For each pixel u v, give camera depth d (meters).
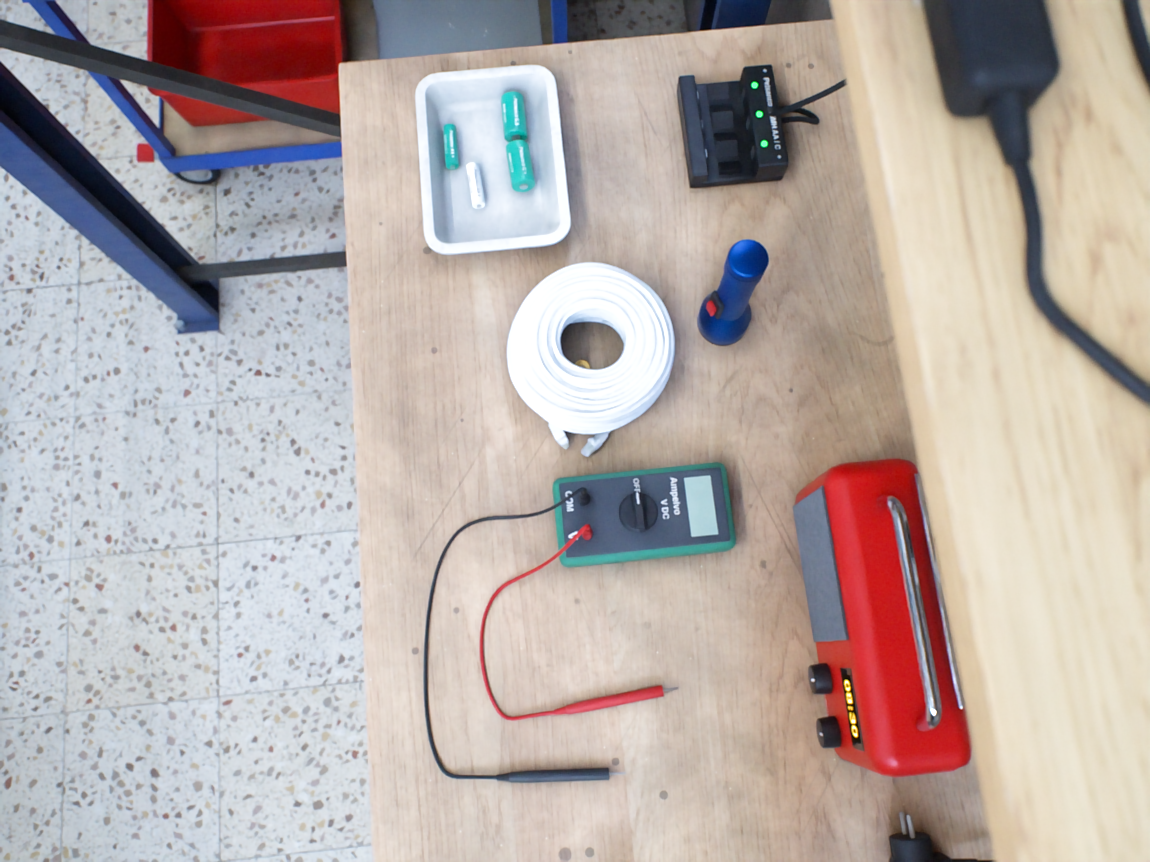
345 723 1.706
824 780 0.834
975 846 0.821
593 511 0.855
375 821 0.825
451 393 0.920
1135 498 0.317
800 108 0.988
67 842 1.656
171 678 1.724
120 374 1.865
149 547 1.782
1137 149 0.349
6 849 1.653
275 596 1.761
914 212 0.343
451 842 0.821
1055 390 0.327
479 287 0.946
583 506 0.857
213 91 1.219
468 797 0.830
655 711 0.848
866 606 0.720
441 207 0.952
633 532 0.851
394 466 0.902
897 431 0.912
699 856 0.819
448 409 0.916
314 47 1.847
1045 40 0.326
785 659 0.859
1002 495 0.318
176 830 1.662
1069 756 0.297
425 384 0.922
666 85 1.003
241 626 1.747
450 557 0.881
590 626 0.866
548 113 0.958
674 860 0.818
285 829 1.663
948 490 0.319
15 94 1.258
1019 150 0.327
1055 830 0.292
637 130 0.990
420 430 0.910
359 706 1.713
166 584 1.765
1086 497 0.318
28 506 1.800
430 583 0.875
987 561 0.312
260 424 1.841
